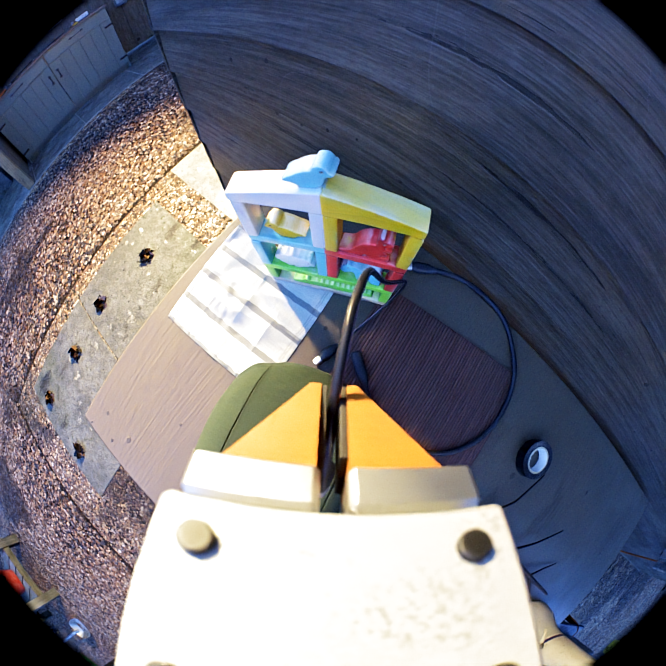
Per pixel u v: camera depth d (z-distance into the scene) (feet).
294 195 0.598
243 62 0.940
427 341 1.193
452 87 0.584
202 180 3.887
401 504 0.177
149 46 4.837
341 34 0.598
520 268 0.993
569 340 1.076
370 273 0.400
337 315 1.209
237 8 0.605
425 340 1.193
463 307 1.237
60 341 3.374
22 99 2.051
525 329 1.275
